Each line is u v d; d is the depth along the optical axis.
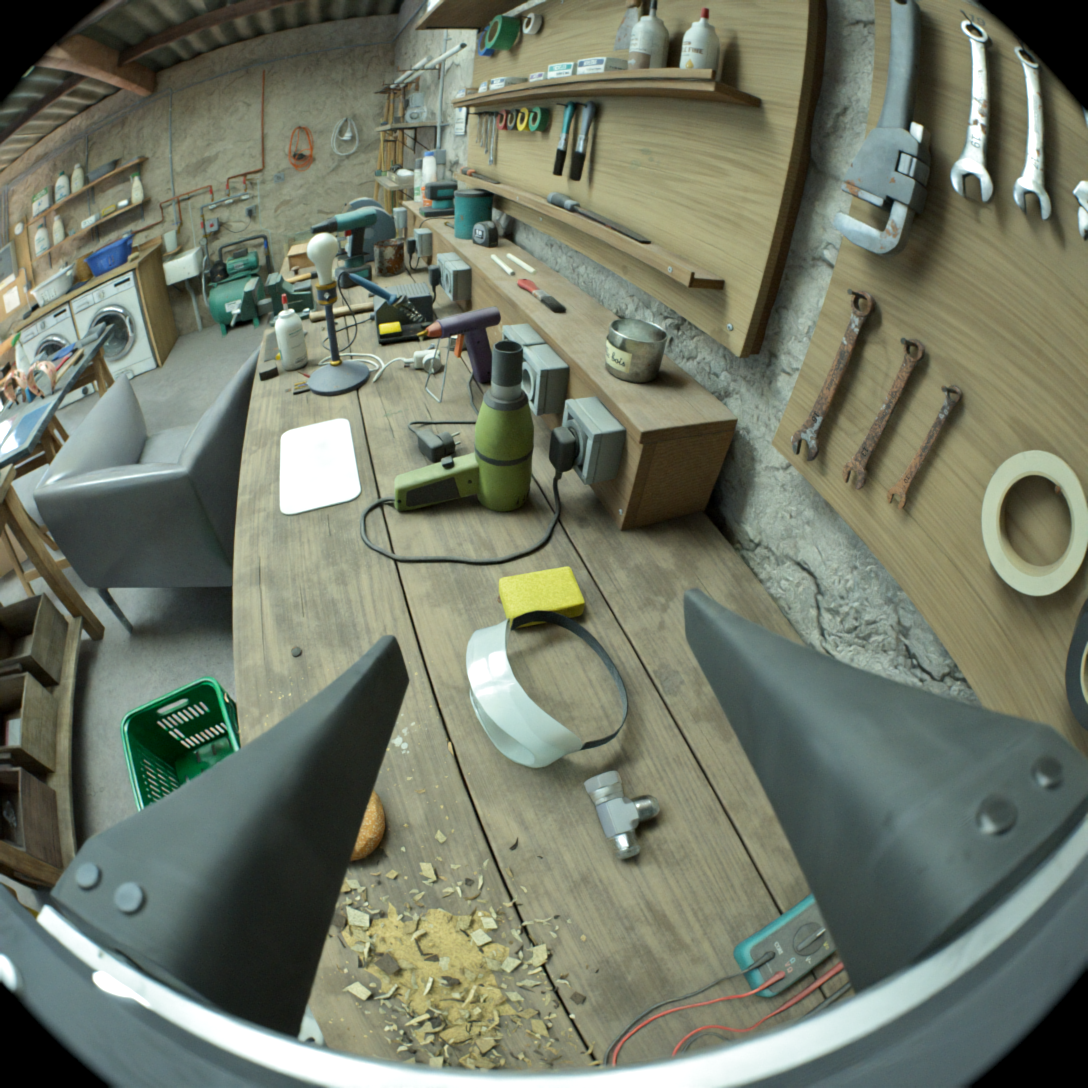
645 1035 0.267
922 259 0.288
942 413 0.320
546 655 0.554
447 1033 0.261
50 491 0.877
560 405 0.761
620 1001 0.297
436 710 0.496
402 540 0.653
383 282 1.370
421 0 1.392
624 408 0.598
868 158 0.256
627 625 0.588
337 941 0.315
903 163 0.227
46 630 1.027
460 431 0.828
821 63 0.271
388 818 0.411
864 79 0.244
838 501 0.480
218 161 2.295
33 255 1.736
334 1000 0.268
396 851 0.389
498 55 0.846
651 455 0.603
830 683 0.051
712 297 0.572
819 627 0.598
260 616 0.548
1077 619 0.197
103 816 0.914
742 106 0.379
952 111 0.160
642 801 0.420
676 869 0.393
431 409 0.870
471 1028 0.265
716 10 0.302
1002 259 0.207
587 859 0.400
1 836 0.526
